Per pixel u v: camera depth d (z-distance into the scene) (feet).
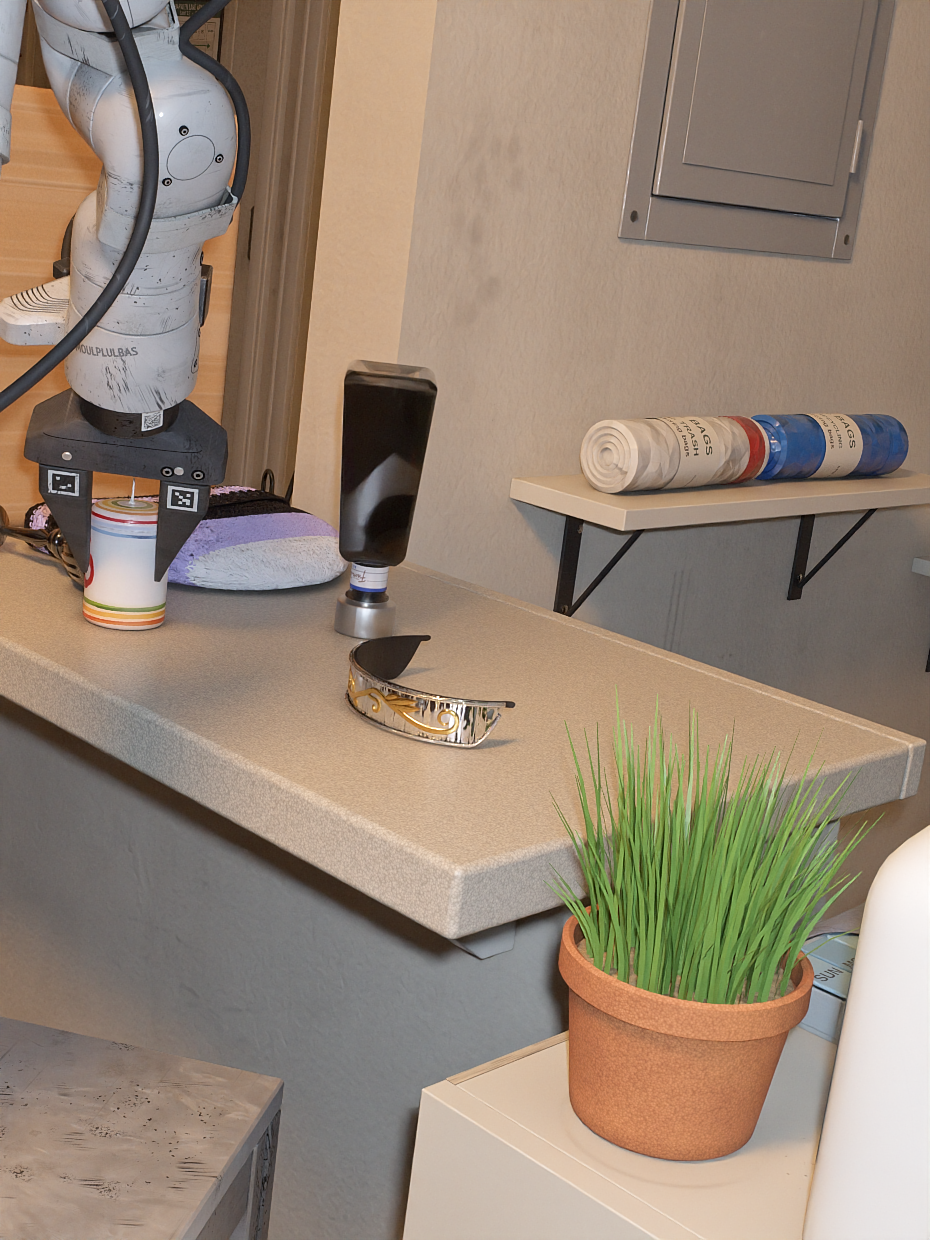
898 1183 2.163
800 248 5.628
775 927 2.511
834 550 6.009
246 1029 4.641
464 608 4.215
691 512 4.877
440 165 4.453
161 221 2.886
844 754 3.437
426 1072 4.153
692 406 5.461
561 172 4.773
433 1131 2.629
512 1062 2.752
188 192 2.863
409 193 4.434
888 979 2.150
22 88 4.172
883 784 3.514
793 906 2.480
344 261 4.628
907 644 6.835
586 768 3.163
